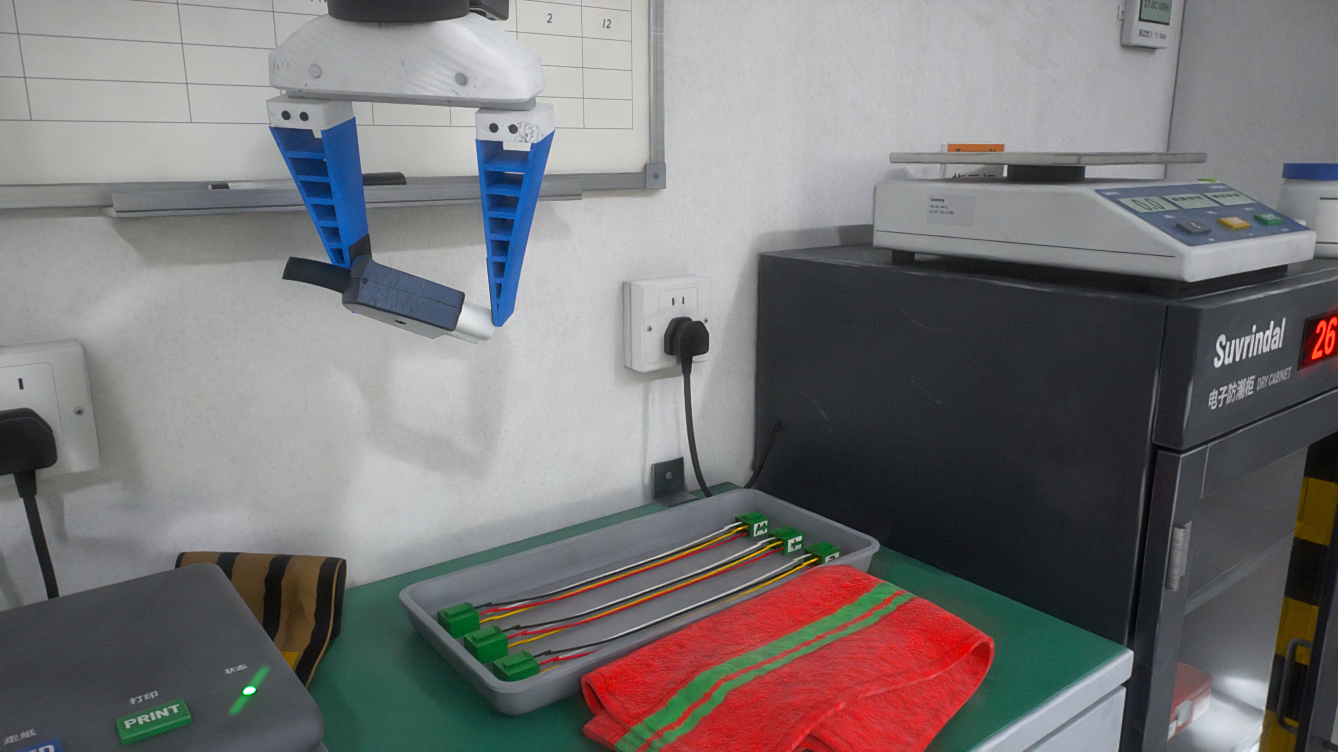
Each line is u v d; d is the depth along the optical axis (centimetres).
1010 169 89.6
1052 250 76.7
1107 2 134.2
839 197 107.3
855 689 56.9
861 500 93.4
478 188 72.2
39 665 40.6
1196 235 71.7
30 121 59.1
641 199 90.3
